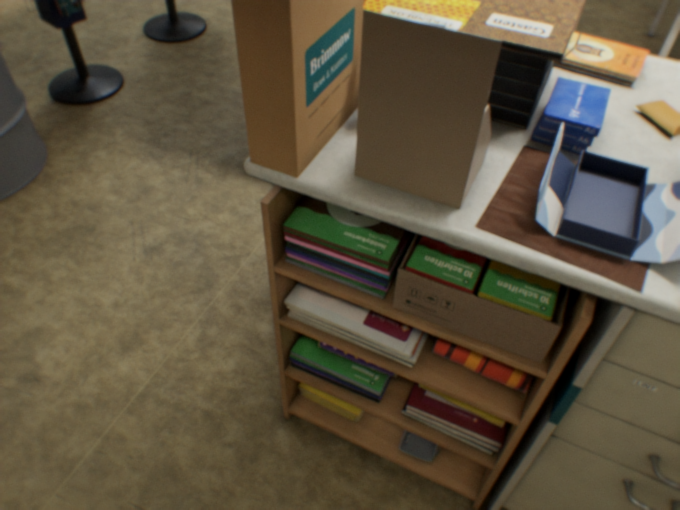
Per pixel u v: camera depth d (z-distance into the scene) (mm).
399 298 1126
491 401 1234
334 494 1619
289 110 899
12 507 1577
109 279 2156
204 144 2761
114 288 2126
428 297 1084
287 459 1687
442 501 1612
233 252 2266
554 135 1055
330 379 1520
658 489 1145
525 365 1068
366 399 1500
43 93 3049
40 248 2261
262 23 821
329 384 1529
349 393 1511
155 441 1717
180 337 1980
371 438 1659
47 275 2164
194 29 3540
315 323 1345
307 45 855
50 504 1585
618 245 867
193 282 2154
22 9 3753
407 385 1531
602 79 1248
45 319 2022
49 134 2793
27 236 2305
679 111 1168
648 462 1100
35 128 2620
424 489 1634
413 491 1629
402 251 1169
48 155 2677
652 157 1056
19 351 1928
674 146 1082
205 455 1690
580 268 858
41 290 2113
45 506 1581
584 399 1060
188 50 3411
